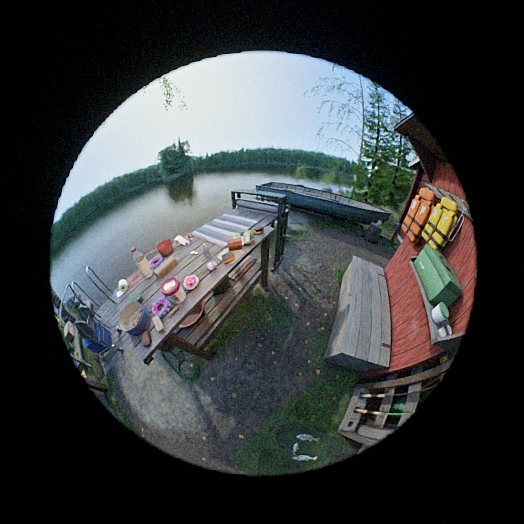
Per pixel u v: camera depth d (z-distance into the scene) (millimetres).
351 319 890
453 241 279
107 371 556
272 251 2271
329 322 1328
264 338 1232
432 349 256
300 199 3085
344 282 1545
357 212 2599
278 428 561
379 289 1088
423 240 646
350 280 1319
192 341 882
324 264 2047
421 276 462
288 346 1162
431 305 328
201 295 669
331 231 2896
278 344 1180
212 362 1012
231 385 867
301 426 558
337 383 822
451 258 298
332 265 2031
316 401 726
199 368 951
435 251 392
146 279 728
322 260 2114
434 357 215
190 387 792
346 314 1021
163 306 596
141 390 605
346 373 879
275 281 1787
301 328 1301
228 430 529
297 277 1839
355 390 681
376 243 2603
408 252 873
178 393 717
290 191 3078
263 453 320
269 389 853
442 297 273
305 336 1231
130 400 453
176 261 845
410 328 550
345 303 1181
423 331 406
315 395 773
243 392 825
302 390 825
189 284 670
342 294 1424
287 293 1646
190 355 992
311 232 2799
